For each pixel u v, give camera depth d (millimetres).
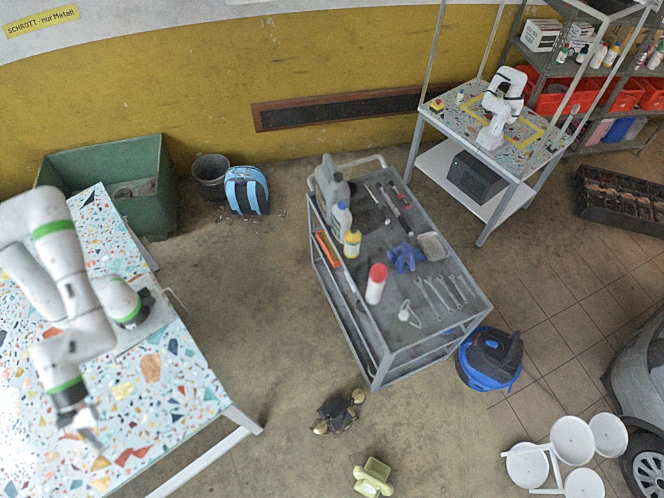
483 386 2014
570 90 1609
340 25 2328
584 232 2877
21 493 1104
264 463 1963
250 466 1952
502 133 2204
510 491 1905
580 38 2485
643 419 1655
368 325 1852
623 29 2453
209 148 2917
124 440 1242
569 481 1485
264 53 2376
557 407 2151
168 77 2348
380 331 1502
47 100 2228
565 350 2347
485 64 2809
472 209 2660
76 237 1050
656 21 2094
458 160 2611
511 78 2032
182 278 2556
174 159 2922
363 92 2767
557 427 1428
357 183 1932
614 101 2750
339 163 3196
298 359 2280
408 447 2029
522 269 2673
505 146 2252
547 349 2349
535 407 2151
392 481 1933
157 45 2154
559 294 2569
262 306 2462
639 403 1687
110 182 2869
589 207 2832
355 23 2338
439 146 3008
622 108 2846
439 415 2125
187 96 2499
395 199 1880
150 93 2407
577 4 1373
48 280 1160
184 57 2265
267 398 2151
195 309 2436
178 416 1298
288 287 2543
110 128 2542
